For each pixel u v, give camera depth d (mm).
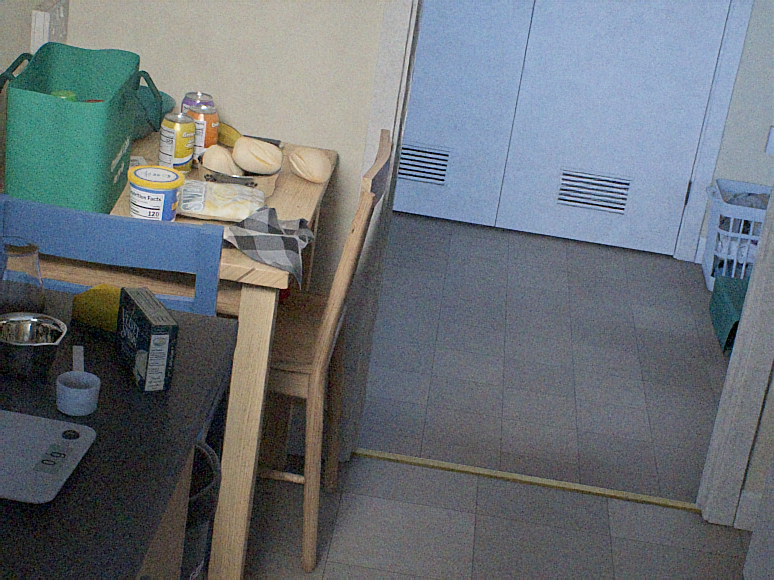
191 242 2575
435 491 3685
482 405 4142
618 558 3527
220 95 3469
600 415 4188
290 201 3113
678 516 3744
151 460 1745
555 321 4742
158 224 2559
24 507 1621
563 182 5355
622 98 5236
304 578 3272
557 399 4241
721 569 3548
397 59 3397
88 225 2556
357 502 3588
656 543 3612
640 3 5122
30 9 3141
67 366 1926
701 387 4450
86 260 2578
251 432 2903
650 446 4062
